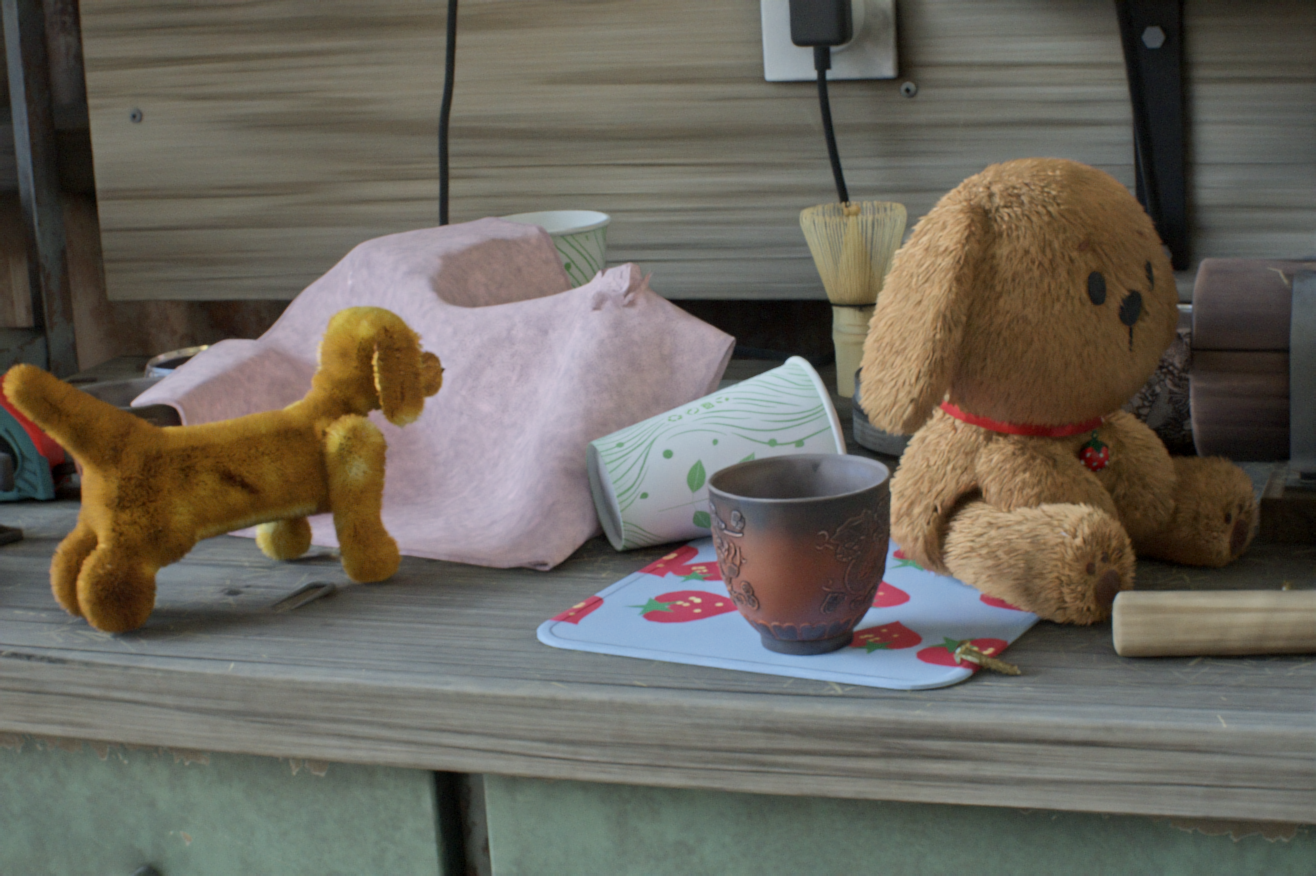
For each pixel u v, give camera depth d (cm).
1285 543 112.8
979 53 149.3
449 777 106.5
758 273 157.3
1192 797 91.8
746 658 101.5
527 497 121.6
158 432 111.4
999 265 103.1
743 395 118.4
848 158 153.6
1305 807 90.4
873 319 105.8
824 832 99.5
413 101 162.4
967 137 150.8
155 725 106.6
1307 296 114.9
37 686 108.3
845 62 151.2
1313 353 114.0
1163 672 97.1
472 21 159.7
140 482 109.9
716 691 98.6
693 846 101.6
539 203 161.1
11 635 111.2
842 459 104.3
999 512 106.0
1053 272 103.4
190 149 168.7
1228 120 145.3
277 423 114.6
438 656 105.0
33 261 176.8
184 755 109.0
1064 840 96.2
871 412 104.1
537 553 116.5
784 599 99.4
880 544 100.2
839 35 148.5
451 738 101.7
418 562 119.1
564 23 157.6
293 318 143.1
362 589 115.3
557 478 119.8
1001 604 106.2
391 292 137.0
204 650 107.6
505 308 130.2
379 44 162.2
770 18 152.1
